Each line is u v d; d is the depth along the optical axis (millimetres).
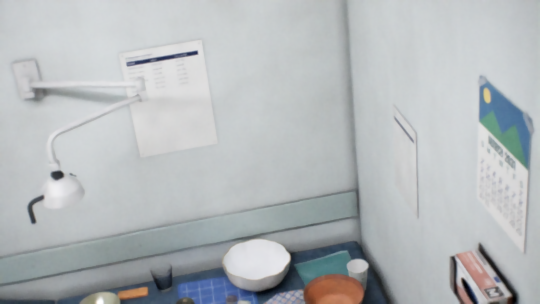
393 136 2504
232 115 2945
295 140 3040
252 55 2850
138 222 3083
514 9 1512
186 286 3107
